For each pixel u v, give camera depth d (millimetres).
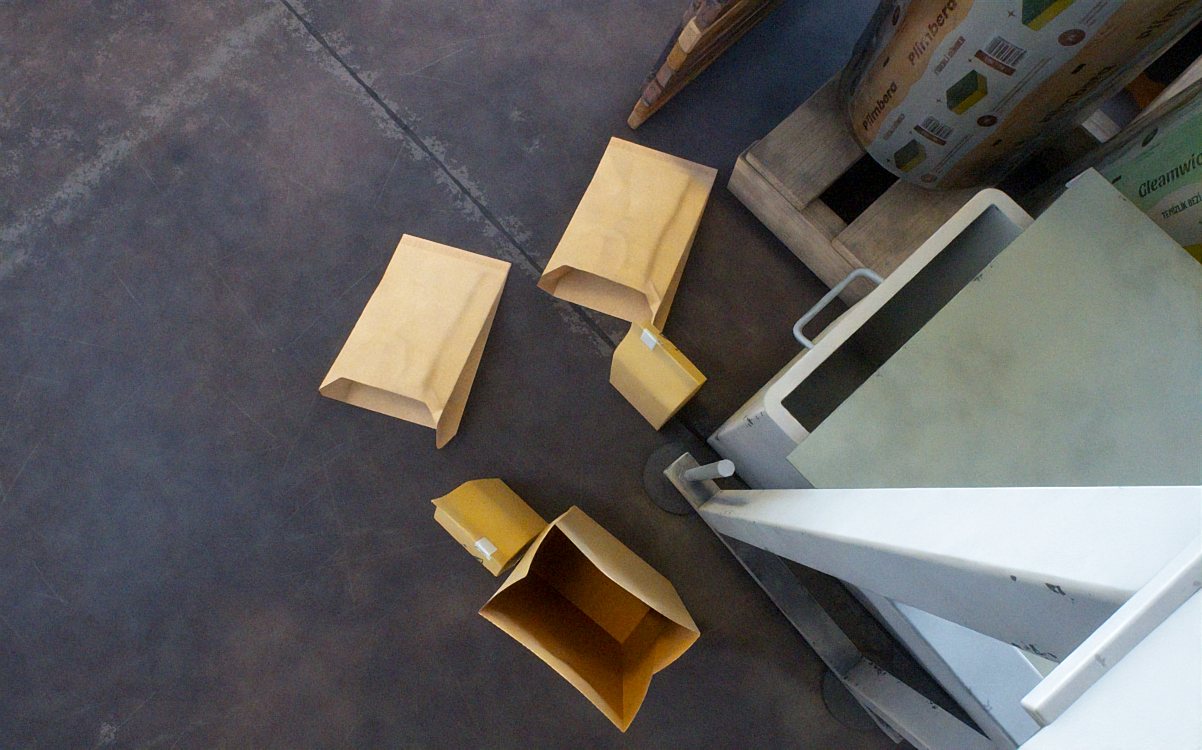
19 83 1017
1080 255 524
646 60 1007
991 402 508
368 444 928
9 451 934
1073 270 522
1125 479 498
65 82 1016
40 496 924
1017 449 503
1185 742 96
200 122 1003
